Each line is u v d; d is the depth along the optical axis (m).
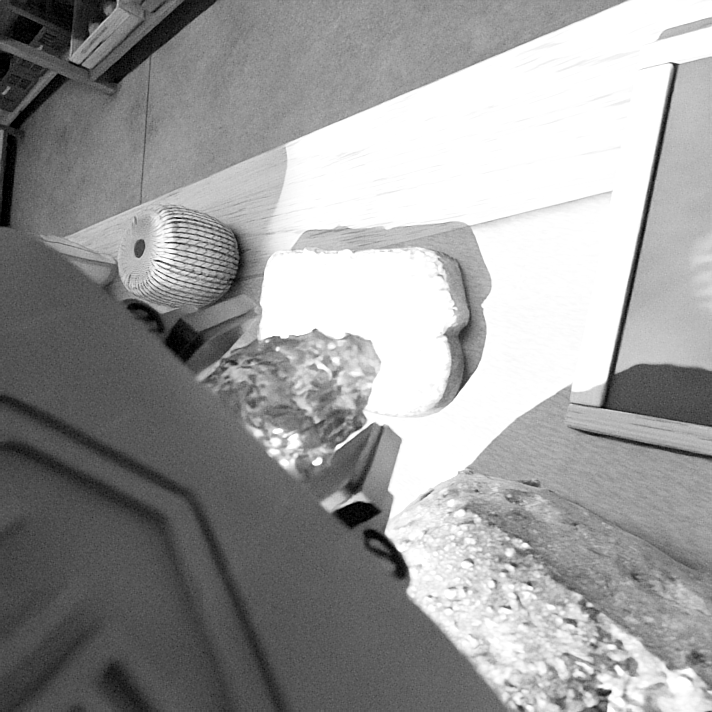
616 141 0.193
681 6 0.180
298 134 1.304
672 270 0.174
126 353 0.061
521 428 0.212
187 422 0.057
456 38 0.981
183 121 1.733
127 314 0.068
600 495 0.188
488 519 0.166
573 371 0.199
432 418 0.244
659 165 0.179
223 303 0.120
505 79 0.228
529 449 0.209
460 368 0.231
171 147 1.781
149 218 0.350
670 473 0.173
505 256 0.223
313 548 0.052
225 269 0.353
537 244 0.213
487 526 0.165
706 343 0.166
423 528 0.184
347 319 0.271
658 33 0.185
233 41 1.548
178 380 0.062
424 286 0.236
